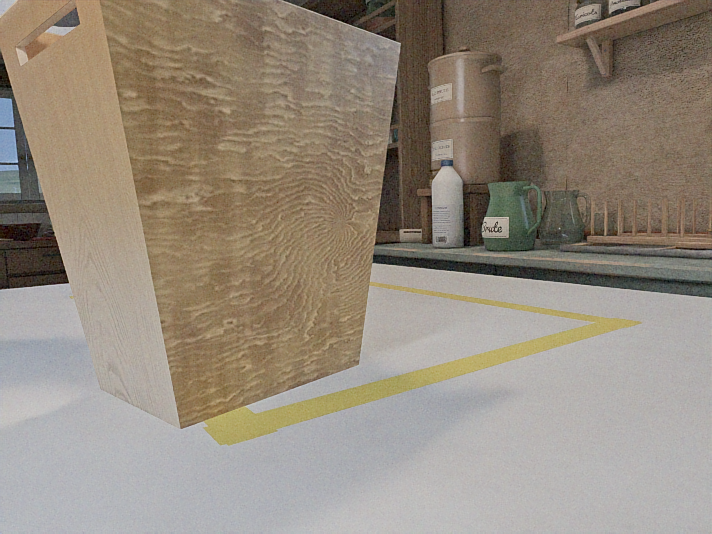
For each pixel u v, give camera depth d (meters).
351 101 0.482
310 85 0.443
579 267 1.102
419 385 0.469
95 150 0.367
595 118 1.669
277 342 0.452
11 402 0.462
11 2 0.712
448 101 1.626
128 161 0.338
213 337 0.402
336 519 0.269
